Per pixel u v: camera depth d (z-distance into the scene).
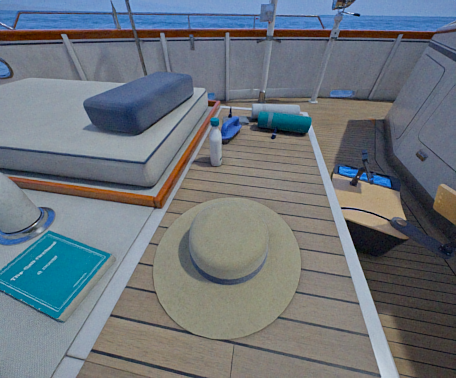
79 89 0.998
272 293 0.379
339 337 0.337
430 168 1.336
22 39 1.944
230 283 0.373
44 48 2.045
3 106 0.810
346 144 2.021
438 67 1.488
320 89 3.055
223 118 1.003
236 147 0.811
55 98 0.891
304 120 0.847
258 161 0.735
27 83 1.070
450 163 1.199
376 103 2.974
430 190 1.315
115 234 0.488
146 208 0.553
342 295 0.387
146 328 0.343
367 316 0.365
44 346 0.323
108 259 0.415
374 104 2.940
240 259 0.343
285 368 0.306
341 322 0.353
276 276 0.402
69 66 2.208
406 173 1.536
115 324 0.347
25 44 1.974
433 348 0.787
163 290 0.385
